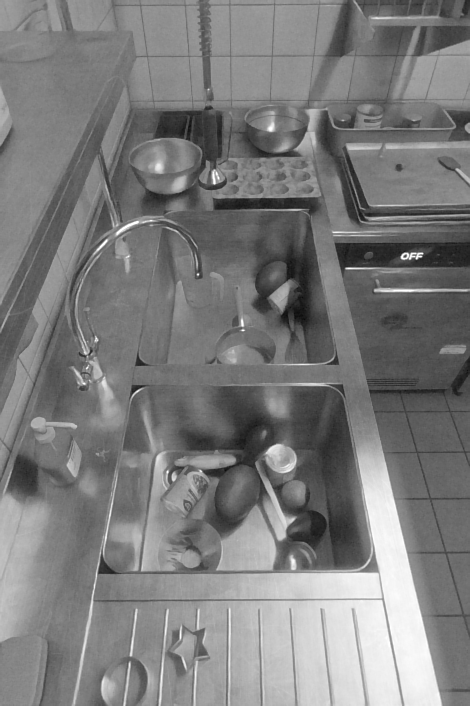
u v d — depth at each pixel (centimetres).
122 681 66.4
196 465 113.1
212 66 164.9
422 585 156.0
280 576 75.0
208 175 110.3
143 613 72.1
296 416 109.4
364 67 165.4
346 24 152.3
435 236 138.6
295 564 102.3
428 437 193.2
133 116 171.5
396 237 138.8
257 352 142.4
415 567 159.7
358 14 137.2
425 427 196.4
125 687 65.8
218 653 68.6
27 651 65.4
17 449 80.8
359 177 146.3
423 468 184.0
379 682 66.2
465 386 201.1
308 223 144.3
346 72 166.6
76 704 64.7
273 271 152.9
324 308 118.7
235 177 154.5
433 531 167.8
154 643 69.4
